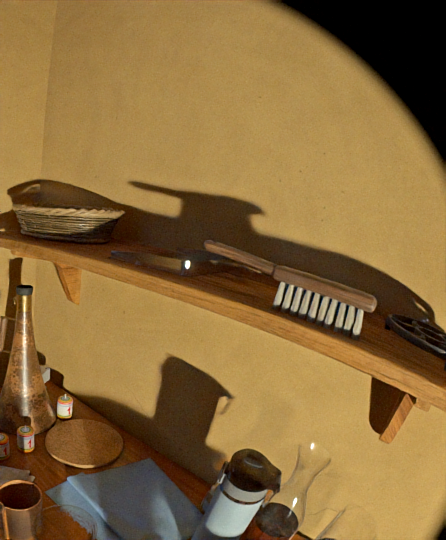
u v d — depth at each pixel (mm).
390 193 364
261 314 372
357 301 295
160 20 540
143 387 891
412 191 330
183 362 781
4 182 940
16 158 930
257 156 529
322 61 348
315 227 491
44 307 1135
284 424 616
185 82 574
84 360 1043
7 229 1008
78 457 829
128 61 651
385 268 410
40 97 882
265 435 653
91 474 787
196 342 744
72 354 1080
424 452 381
